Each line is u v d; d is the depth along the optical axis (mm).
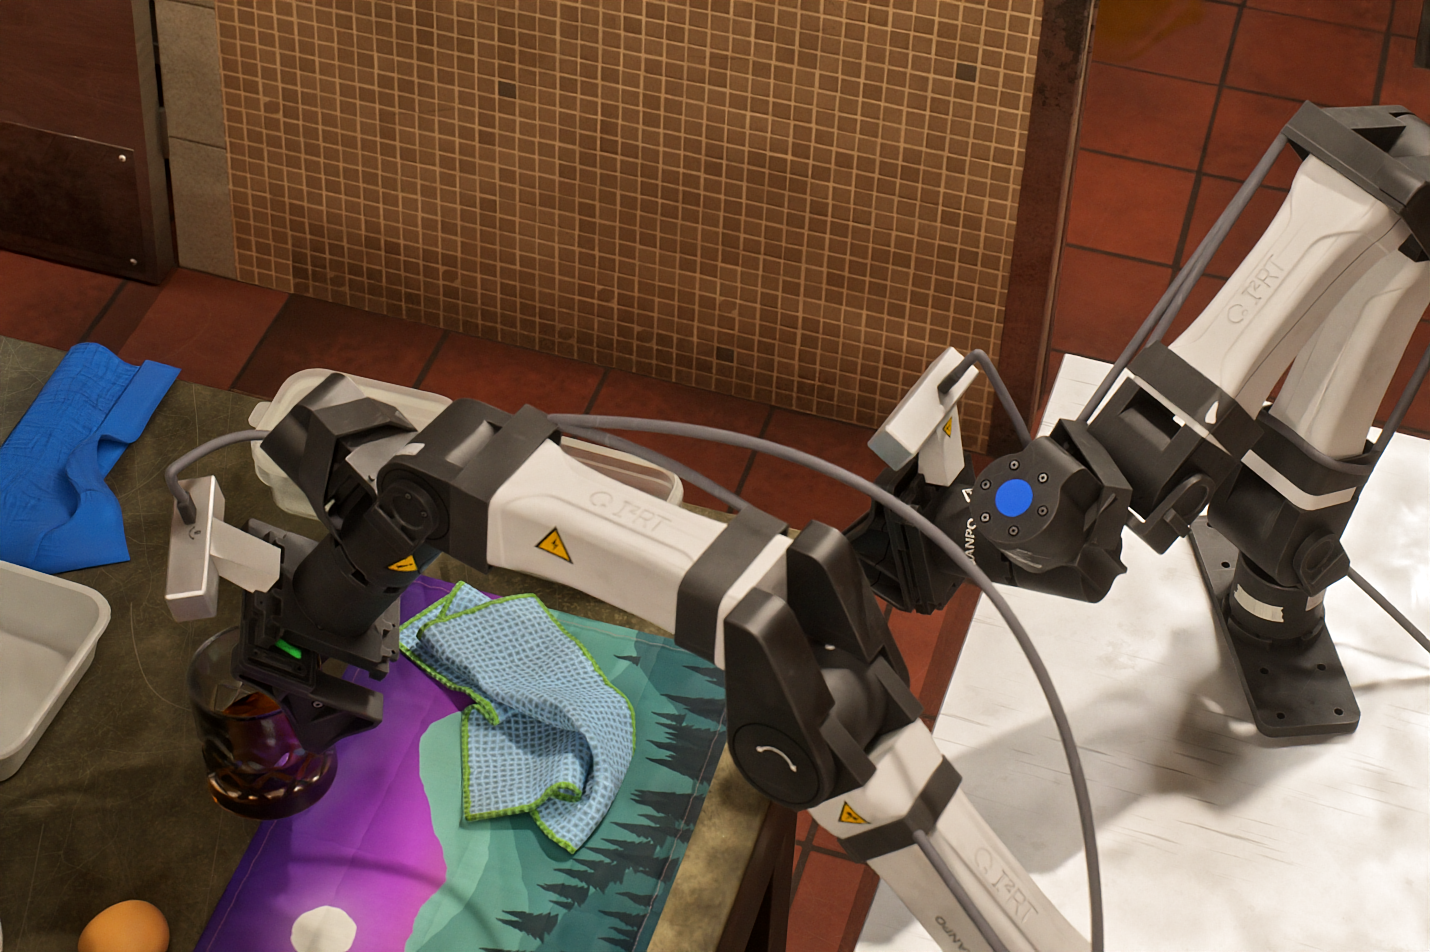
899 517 1752
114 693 1880
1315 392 1820
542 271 3263
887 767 1504
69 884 1751
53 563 1969
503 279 3290
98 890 1748
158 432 2086
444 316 3354
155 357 3319
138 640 1918
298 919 1727
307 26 3174
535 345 3332
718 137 3069
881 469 3174
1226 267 3466
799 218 3095
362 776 1819
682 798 1806
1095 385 2162
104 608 1882
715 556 1508
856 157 3023
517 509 1560
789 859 2182
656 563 1517
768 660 1463
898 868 1518
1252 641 1929
